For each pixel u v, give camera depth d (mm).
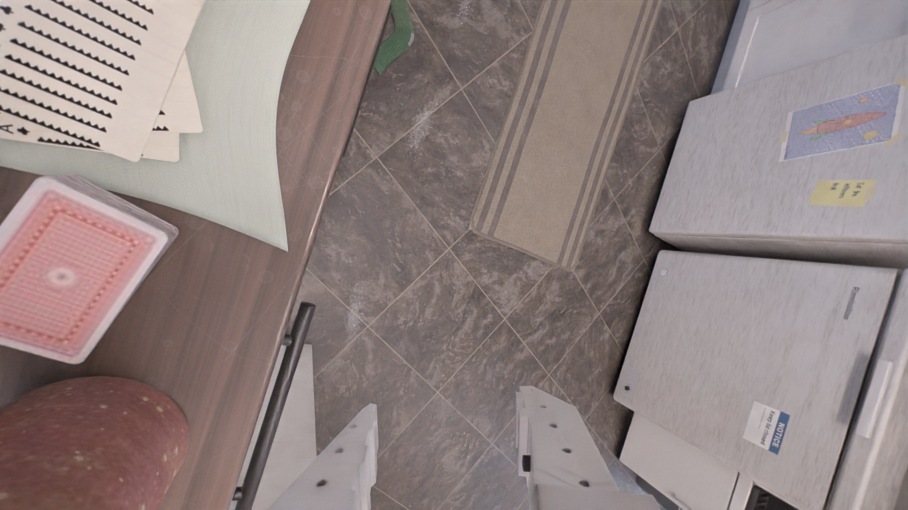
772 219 1196
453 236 1202
